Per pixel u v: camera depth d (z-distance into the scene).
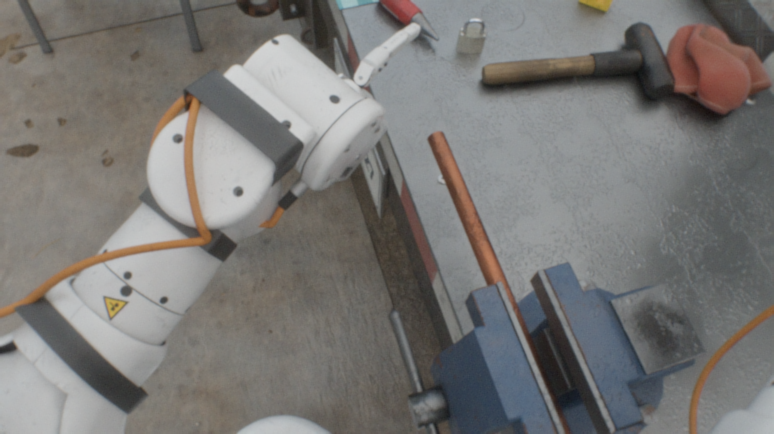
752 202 0.763
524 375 0.482
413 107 0.816
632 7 0.921
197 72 1.845
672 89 0.814
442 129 0.800
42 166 1.671
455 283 0.698
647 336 0.558
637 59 0.825
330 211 1.633
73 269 0.346
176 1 1.985
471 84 0.838
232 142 0.371
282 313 1.494
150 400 1.385
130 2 1.977
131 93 1.800
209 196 0.365
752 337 0.678
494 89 0.835
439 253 0.715
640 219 0.746
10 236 1.567
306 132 0.375
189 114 0.359
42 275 1.519
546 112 0.819
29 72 1.827
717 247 0.731
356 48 0.863
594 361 0.489
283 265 1.554
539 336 0.562
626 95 0.838
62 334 0.357
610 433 0.464
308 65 0.408
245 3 1.277
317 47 1.319
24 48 1.871
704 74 0.791
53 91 1.795
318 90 0.400
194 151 0.369
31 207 1.609
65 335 0.357
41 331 0.357
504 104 0.823
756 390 0.649
